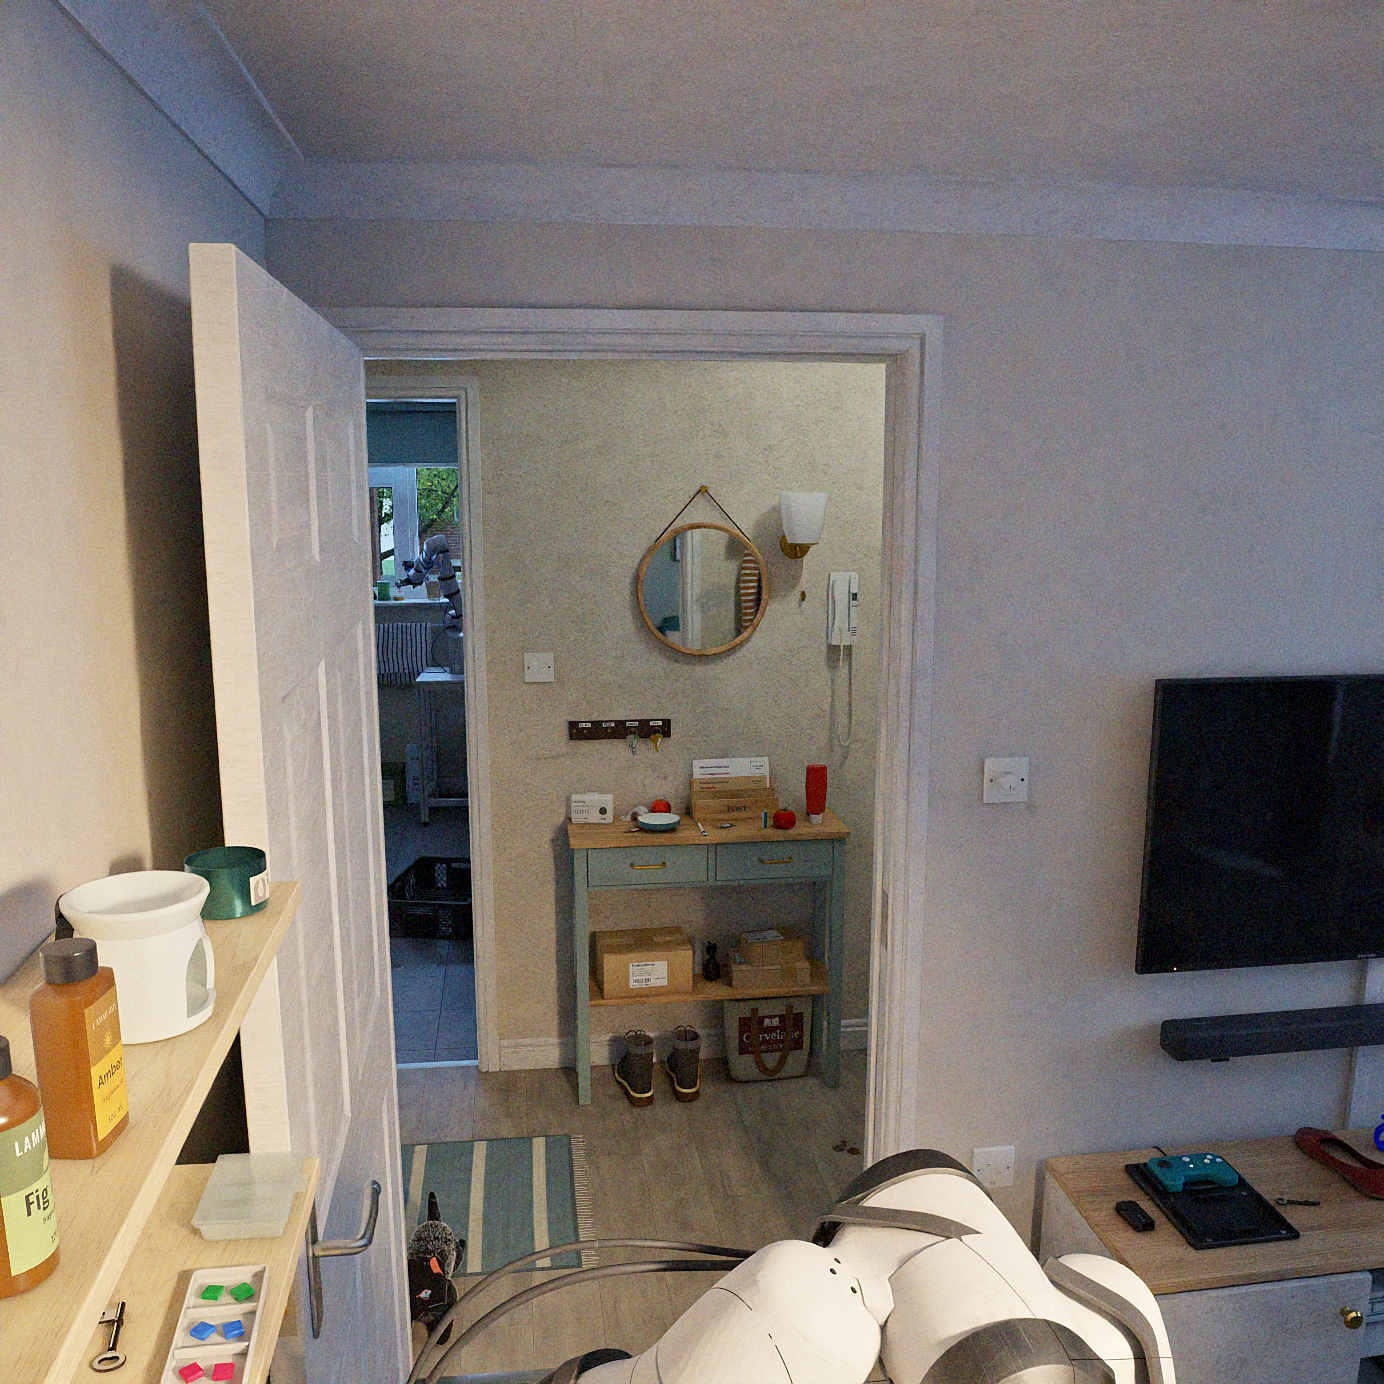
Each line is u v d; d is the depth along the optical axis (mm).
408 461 6895
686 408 3618
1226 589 2332
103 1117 685
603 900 3850
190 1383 896
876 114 1704
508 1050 3882
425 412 6865
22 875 969
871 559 3769
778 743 3834
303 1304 1276
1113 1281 773
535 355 2138
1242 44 1395
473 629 3642
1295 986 2505
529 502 3608
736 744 3817
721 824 3694
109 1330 955
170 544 1422
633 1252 2970
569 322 2077
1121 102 1631
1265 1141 2487
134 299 1295
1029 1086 2465
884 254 2140
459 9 1306
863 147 1882
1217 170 1992
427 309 2043
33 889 990
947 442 2213
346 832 1746
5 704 945
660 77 1544
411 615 7066
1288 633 2364
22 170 989
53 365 1059
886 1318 727
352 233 2023
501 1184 3254
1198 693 2280
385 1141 2105
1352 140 1789
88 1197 644
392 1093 2199
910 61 1478
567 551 3647
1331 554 2347
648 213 2068
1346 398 2296
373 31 1369
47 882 1021
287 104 1640
